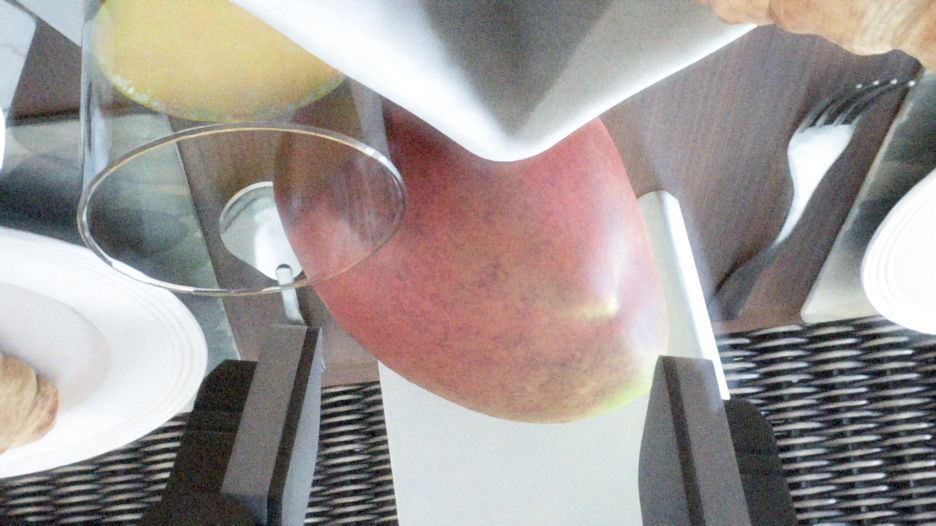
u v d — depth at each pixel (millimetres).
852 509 722
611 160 400
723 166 535
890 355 735
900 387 731
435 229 372
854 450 720
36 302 526
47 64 422
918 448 723
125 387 582
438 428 566
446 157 372
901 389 730
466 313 382
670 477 164
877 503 716
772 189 556
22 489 892
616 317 393
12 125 440
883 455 725
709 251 596
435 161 372
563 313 385
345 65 281
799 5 244
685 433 163
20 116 442
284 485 149
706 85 484
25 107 439
